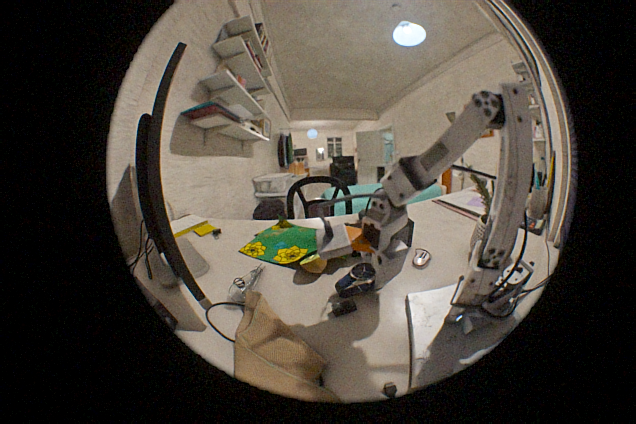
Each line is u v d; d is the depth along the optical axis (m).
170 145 0.321
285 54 1.620
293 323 0.109
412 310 0.113
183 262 0.058
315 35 1.325
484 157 1.352
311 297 0.166
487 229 0.077
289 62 1.842
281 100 2.714
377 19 1.044
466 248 0.217
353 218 0.512
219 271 0.173
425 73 2.116
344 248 0.133
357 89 3.071
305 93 3.104
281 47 1.443
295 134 7.229
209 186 0.649
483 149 1.358
